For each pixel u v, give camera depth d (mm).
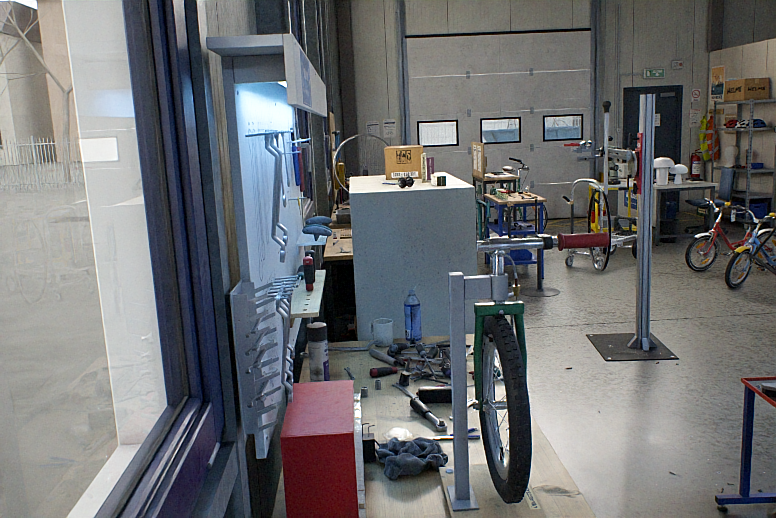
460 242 3337
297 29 3899
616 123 11373
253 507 2181
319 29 6902
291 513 1435
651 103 4666
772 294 6288
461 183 3513
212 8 1964
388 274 3346
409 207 3292
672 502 3021
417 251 3334
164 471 860
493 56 10985
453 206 3303
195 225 1040
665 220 9144
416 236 3320
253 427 1229
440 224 3316
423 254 3338
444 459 1716
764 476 3198
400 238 3317
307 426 1448
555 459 1725
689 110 11400
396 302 3374
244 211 1262
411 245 3326
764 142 9882
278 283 1722
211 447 1064
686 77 11302
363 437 1757
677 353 4874
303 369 2454
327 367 2279
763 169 9679
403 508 1537
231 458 1193
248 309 1191
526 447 1301
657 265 7696
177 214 1017
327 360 2278
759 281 6778
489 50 10964
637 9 11058
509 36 10942
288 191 2112
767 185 9868
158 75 980
